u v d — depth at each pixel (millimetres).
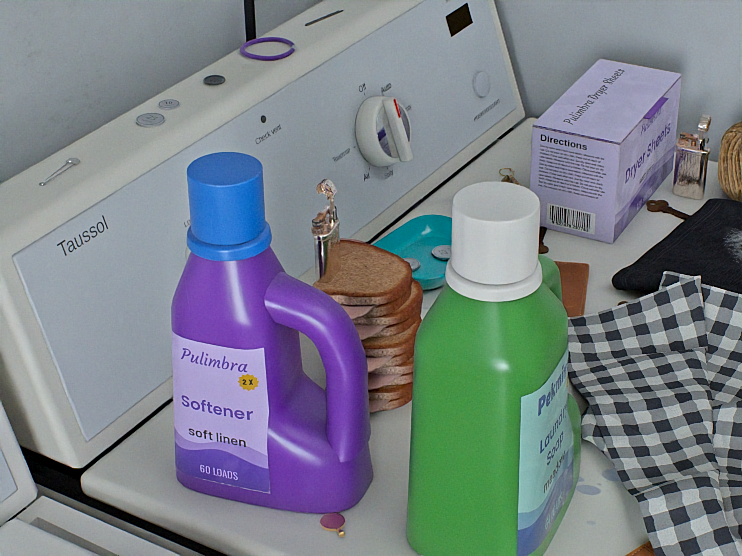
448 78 1607
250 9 1650
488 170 1617
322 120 1444
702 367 1281
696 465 1172
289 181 1404
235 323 1093
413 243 1483
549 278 1097
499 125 1685
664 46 1655
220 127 1336
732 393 1274
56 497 1226
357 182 1482
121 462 1209
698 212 1509
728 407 1230
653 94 1519
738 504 1137
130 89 1561
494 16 1684
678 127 1689
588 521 1143
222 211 1063
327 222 1228
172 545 1174
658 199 1560
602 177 1457
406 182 1544
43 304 1175
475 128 1644
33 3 1412
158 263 1272
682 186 1559
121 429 1237
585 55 1710
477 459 1050
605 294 1409
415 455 1078
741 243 1463
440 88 1595
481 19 1659
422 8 1575
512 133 1690
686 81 1660
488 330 1015
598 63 1583
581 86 1536
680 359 1287
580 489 1175
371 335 1225
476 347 1017
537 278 1022
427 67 1578
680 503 1116
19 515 1156
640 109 1490
